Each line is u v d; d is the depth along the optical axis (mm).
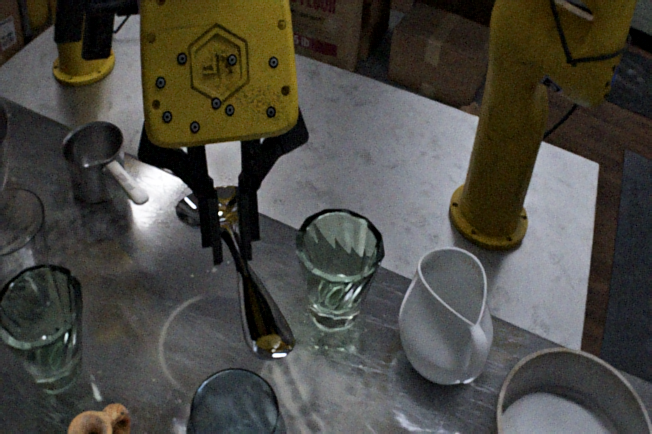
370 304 684
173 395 590
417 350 587
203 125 390
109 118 1047
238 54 384
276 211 926
